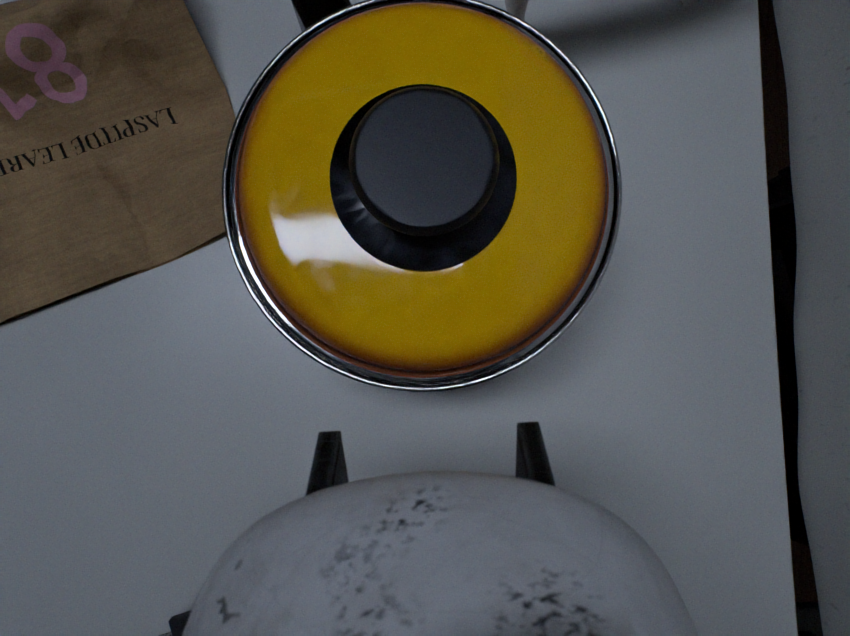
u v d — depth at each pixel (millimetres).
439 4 224
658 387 369
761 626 367
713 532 368
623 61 373
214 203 355
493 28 221
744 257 371
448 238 213
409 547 76
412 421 367
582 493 367
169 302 367
